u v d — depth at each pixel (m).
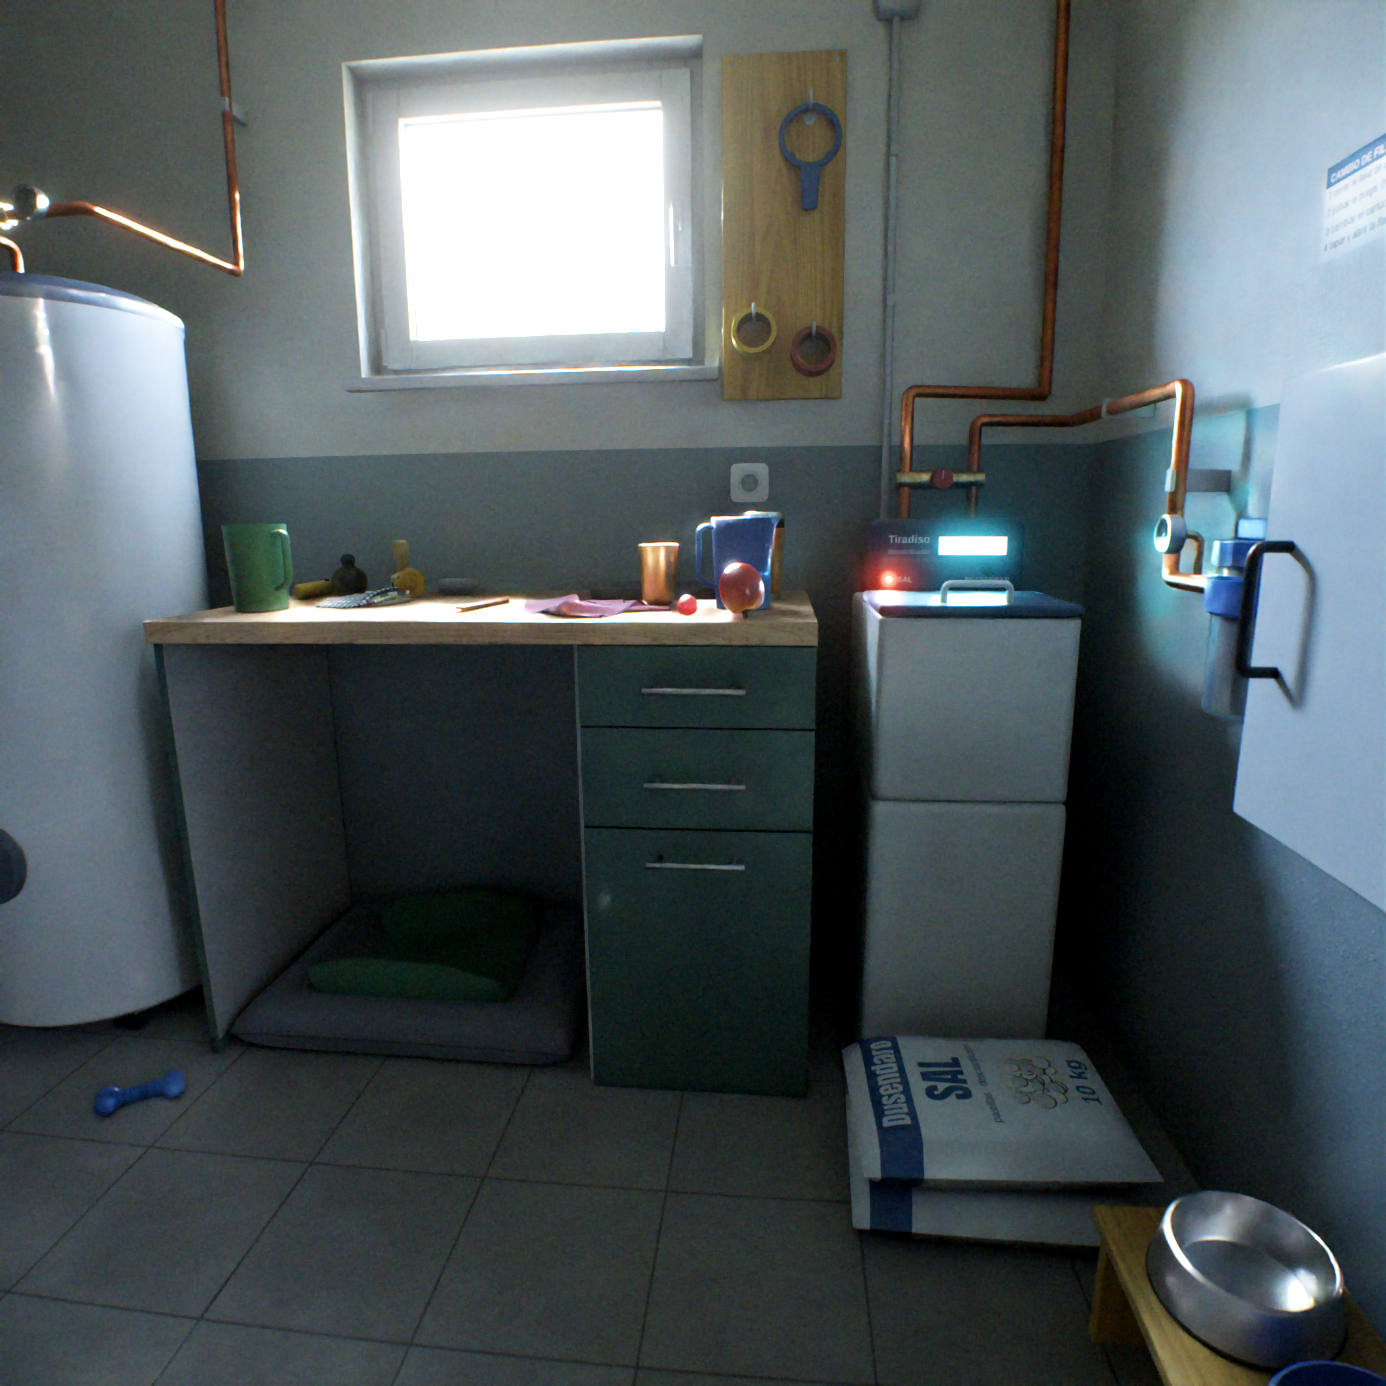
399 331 2.006
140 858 1.699
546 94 1.869
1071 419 1.739
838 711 2.026
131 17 1.856
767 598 1.570
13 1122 1.489
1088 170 1.740
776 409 1.901
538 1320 1.124
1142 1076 1.558
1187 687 1.416
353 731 2.158
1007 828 1.482
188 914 1.794
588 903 1.529
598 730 1.461
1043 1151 1.186
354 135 1.904
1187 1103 1.381
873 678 1.496
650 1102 1.562
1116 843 1.708
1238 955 1.240
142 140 1.910
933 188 1.777
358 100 1.916
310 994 1.723
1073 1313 1.120
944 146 1.758
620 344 1.965
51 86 1.903
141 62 1.874
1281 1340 0.835
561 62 1.863
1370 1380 0.766
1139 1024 1.578
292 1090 1.593
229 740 1.730
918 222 1.794
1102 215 1.755
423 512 2.025
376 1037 1.670
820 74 1.737
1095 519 1.841
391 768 2.168
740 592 1.404
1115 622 1.728
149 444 1.644
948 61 1.724
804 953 1.509
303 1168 1.396
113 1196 1.326
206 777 1.658
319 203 1.903
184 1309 1.130
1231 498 1.277
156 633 1.505
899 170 1.776
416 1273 1.197
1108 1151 1.182
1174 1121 1.425
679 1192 1.348
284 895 1.932
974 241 1.791
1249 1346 0.845
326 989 1.725
